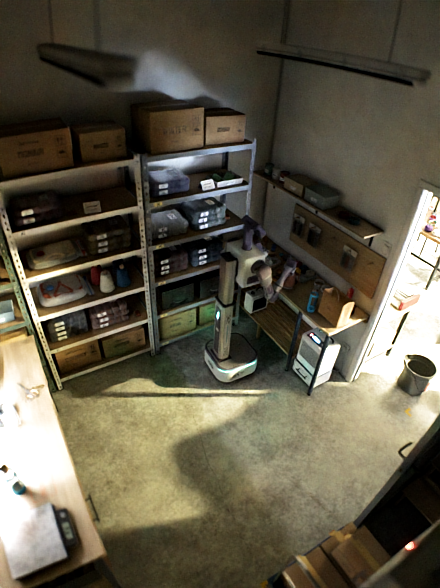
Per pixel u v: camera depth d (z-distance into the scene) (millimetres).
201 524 2587
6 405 2013
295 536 2542
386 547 2473
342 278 3378
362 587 1117
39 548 1578
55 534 1639
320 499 2764
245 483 2850
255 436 3184
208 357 3590
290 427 3268
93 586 2043
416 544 1022
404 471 1917
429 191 2388
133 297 3753
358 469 2967
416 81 1428
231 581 2292
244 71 3051
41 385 2374
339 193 3107
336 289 3106
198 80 2904
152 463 2940
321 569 2054
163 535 2509
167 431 3179
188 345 3995
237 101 3188
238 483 2847
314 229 3434
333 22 2573
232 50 2888
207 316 4011
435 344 4179
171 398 3452
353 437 3205
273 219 4013
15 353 2584
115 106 2701
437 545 959
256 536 2536
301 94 3111
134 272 3433
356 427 3287
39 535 1626
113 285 3193
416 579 888
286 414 3374
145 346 3758
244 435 3187
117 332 3551
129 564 2337
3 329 2776
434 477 2751
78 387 3482
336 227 3256
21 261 2824
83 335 3298
